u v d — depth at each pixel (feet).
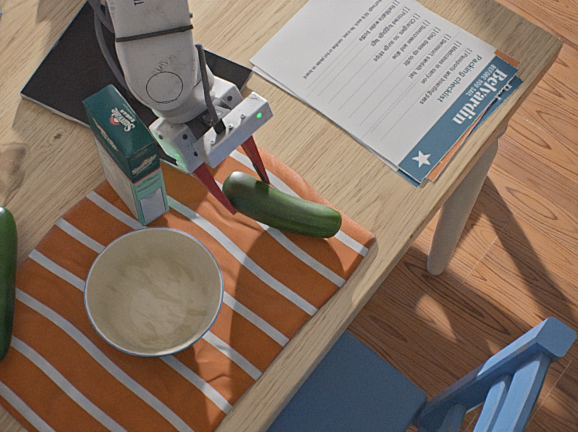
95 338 4.330
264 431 4.293
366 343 6.964
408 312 7.056
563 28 8.003
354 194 4.623
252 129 3.996
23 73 4.846
